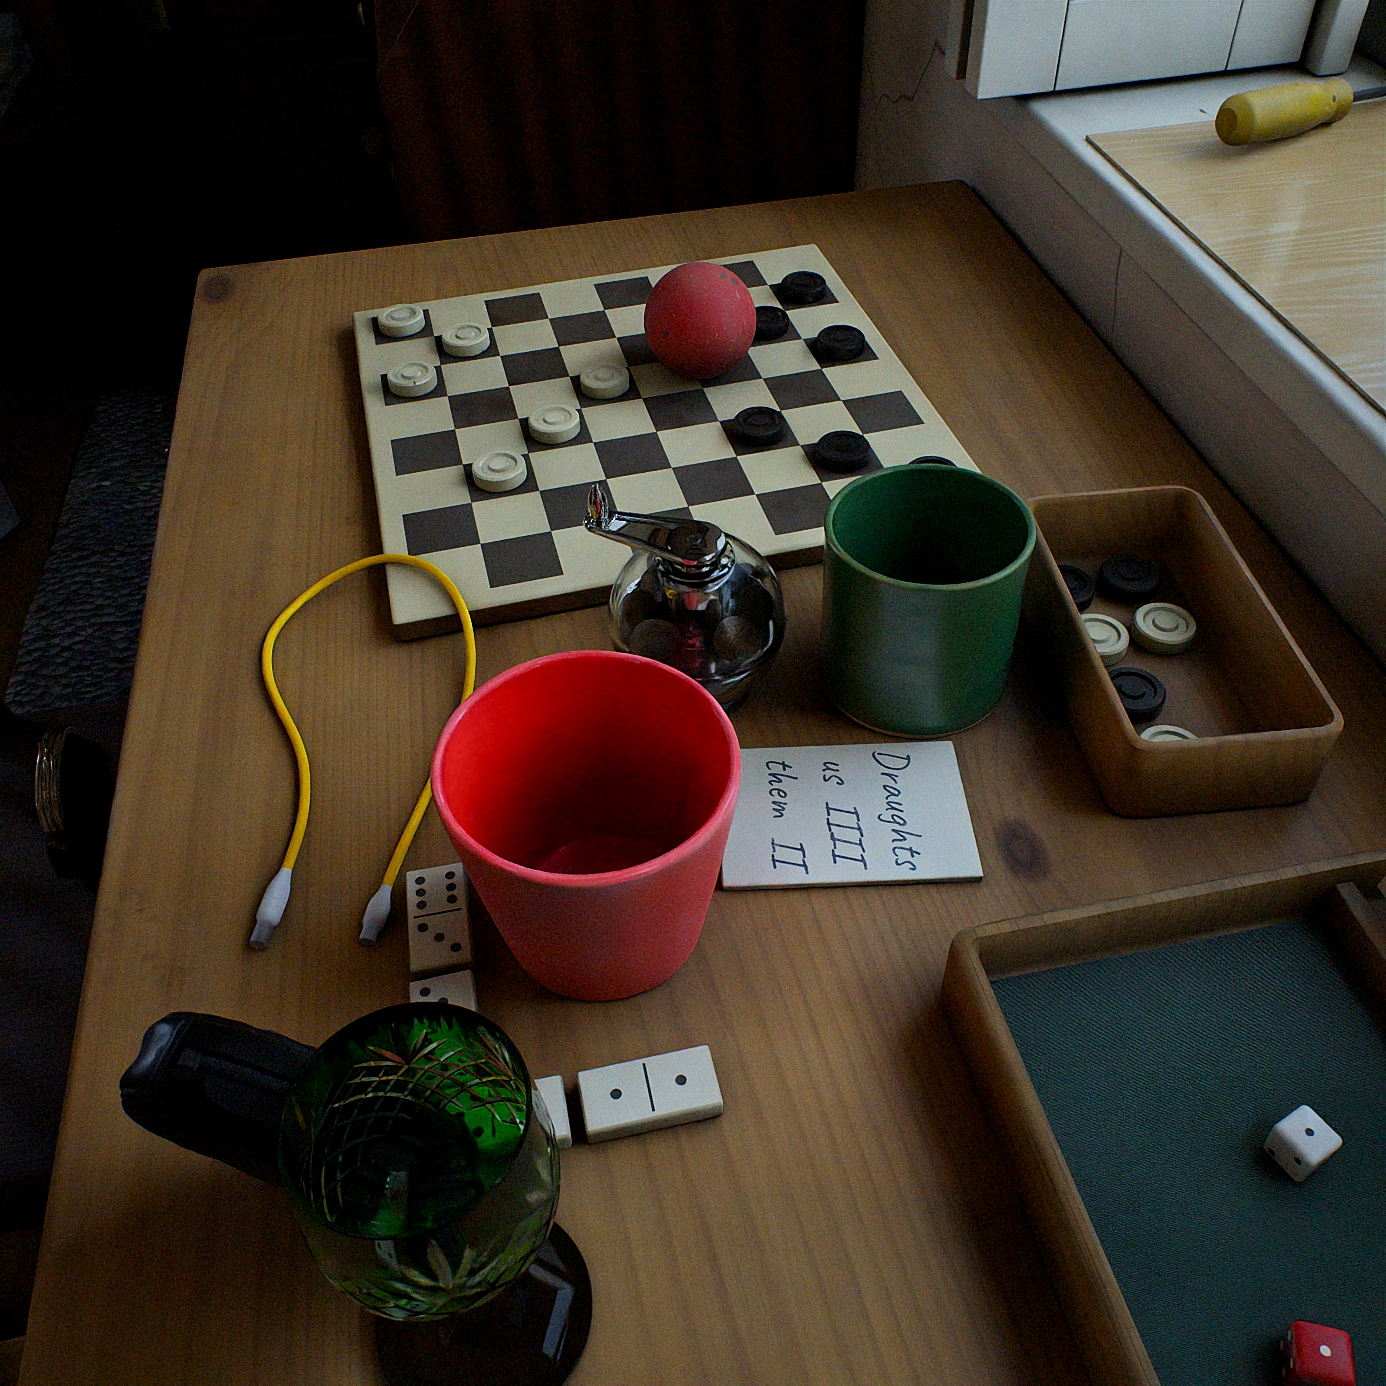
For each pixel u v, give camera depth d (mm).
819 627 620
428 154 1178
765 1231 414
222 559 673
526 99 1161
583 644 617
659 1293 401
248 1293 405
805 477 685
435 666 609
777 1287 401
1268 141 785
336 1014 476
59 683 1666
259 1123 350
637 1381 383
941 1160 429
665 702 471
